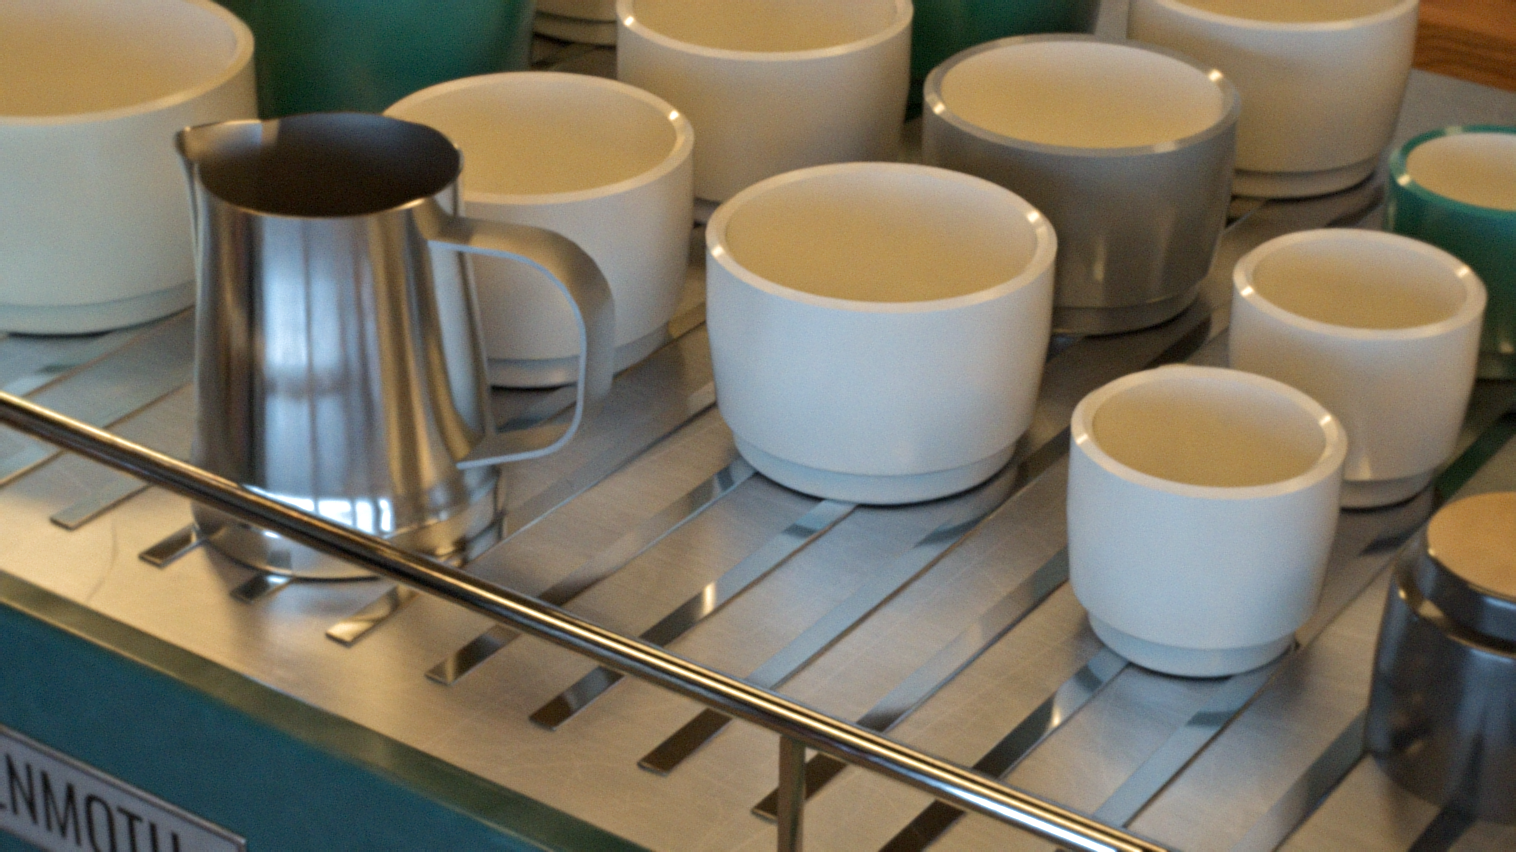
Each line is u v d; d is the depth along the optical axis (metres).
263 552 0.735
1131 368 0.839
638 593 0.733
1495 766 0.650
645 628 0.720
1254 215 0.929
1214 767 0.673
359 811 0.670
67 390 0.820
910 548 0.751
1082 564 0.702
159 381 0.822
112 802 0.720
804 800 0.618
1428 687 0.653
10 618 0.719
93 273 0.834
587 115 0.864
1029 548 0.754
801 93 0.884
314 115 0.752
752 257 0.803
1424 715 0.655
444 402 0.730
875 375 0.745
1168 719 0.689
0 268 0.831
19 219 0.822
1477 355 0.765
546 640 0.636
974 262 0.811
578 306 0.704
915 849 0.643
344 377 0.715
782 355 0.751
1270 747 0.680
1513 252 0.808
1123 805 0.658
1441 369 0.750
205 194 0.710
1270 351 0.755
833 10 0.952
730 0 0.956
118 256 0.833
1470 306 0.754
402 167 0.755
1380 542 0.757
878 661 0.709
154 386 0.820
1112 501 0.684
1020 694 0.697
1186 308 0.872
